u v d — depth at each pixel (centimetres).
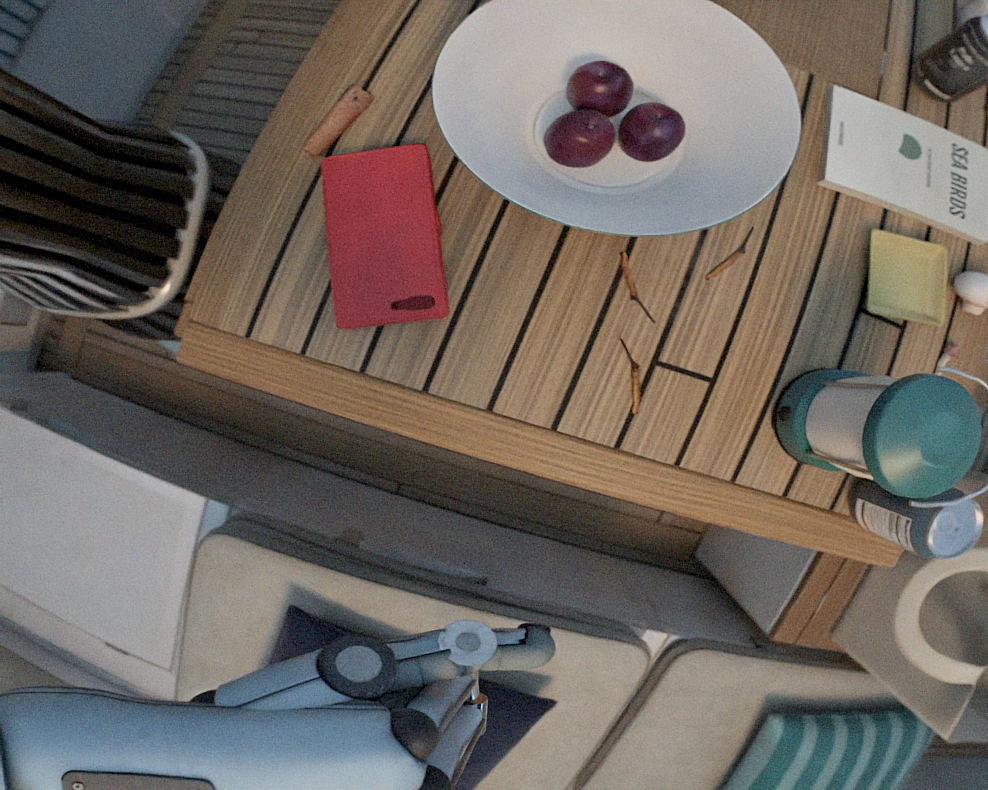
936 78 36.5
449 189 42.8
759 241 42.1
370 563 75.8
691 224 33.4
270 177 43.2
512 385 43.8
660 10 33.3
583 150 36.4
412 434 44.4
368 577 70.3
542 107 40.3
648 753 75.9
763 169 33.7
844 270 42.0
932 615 57.5
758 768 66.9
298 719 12.4
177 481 83.2
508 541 107.3
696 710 74.8
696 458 43.7
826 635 74.7
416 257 41.5
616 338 43.2
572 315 43.2
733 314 42.7
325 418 119.9
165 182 52.9
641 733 75.9
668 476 43.8
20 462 82.2
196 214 58.9
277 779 11.0
